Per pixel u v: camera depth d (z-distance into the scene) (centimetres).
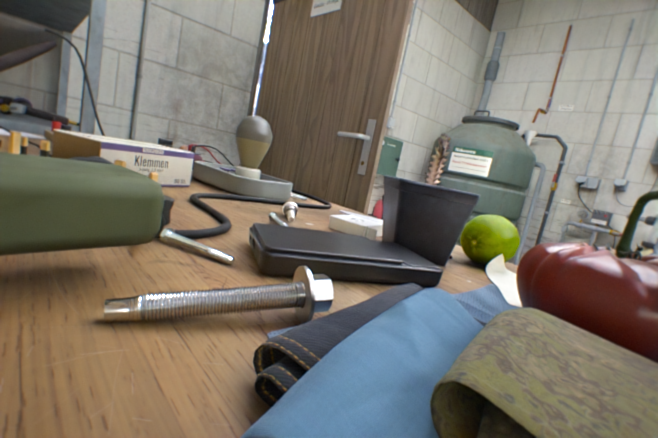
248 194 53.2
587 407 9.2
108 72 163.3
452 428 8.4
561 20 307.2
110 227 15.4
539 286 18.7
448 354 11.7
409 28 277.8
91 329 13.3
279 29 196.8
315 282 17.0
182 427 9.8
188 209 37.4
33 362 11.1
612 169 276.7
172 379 11.6
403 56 280.8
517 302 27.4
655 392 11.1
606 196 278.5
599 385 10.4
